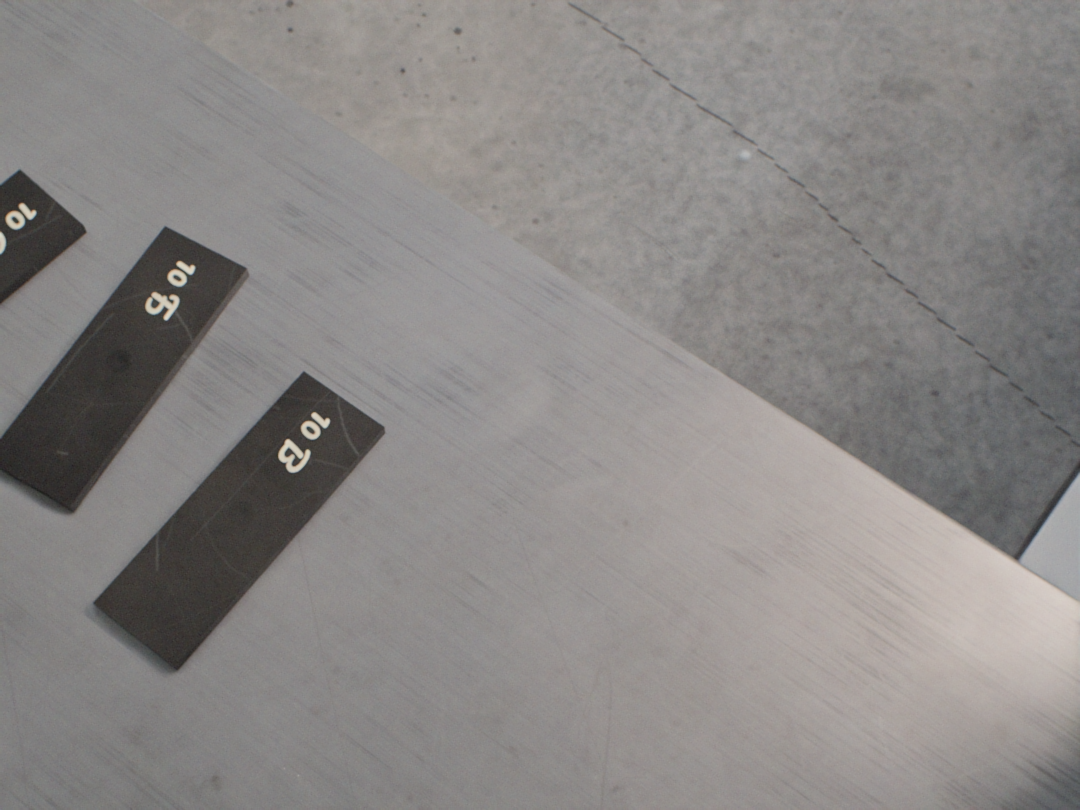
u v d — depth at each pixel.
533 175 1.575
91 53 0.527
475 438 0.467
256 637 0.445
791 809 0.422
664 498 0.458
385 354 0.479
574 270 1.531
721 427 0.466
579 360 0.476
